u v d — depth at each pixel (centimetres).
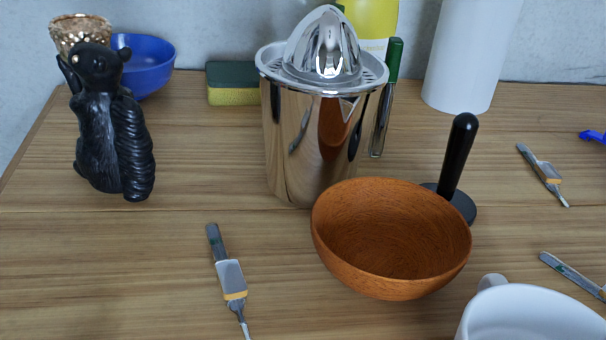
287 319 36.1
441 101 65.9
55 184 45.6
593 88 79.2
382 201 43.0
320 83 40.0
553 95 75.1
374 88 39.7
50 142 51.0
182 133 55.1
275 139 42.9
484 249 44.7
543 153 60.2
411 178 52.7
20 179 45.7
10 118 71.0
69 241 40.0
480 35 60.0
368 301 38.3
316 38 39.1
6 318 33.6
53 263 38.0
